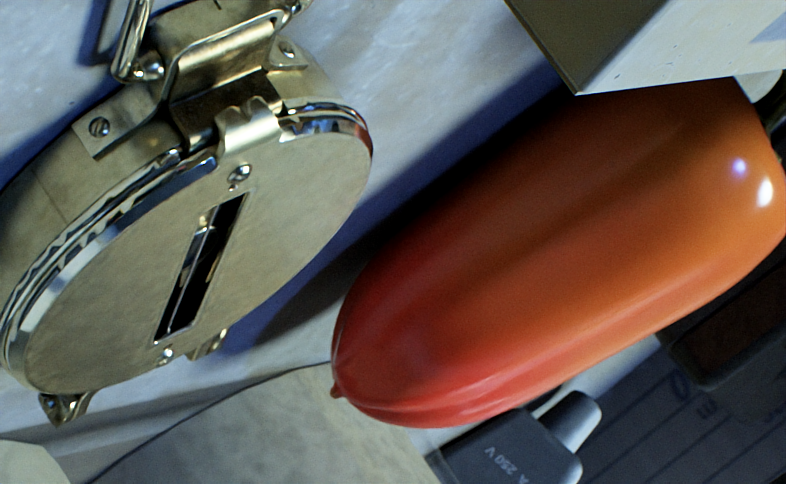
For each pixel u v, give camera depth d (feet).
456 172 1.186
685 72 0.645
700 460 1.853
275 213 0.941
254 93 0.871
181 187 0.861
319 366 1.332
